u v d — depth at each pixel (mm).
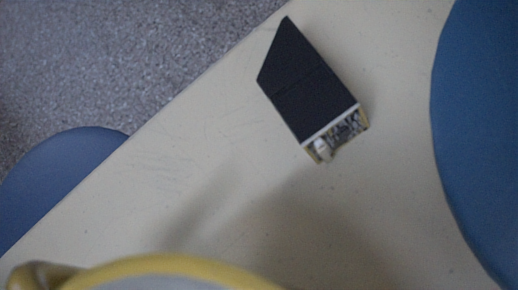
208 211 193
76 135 607
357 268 167
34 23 1417
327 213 176
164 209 200
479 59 155
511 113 147
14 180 626
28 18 1436
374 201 171
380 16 190
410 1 187
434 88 159
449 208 160
